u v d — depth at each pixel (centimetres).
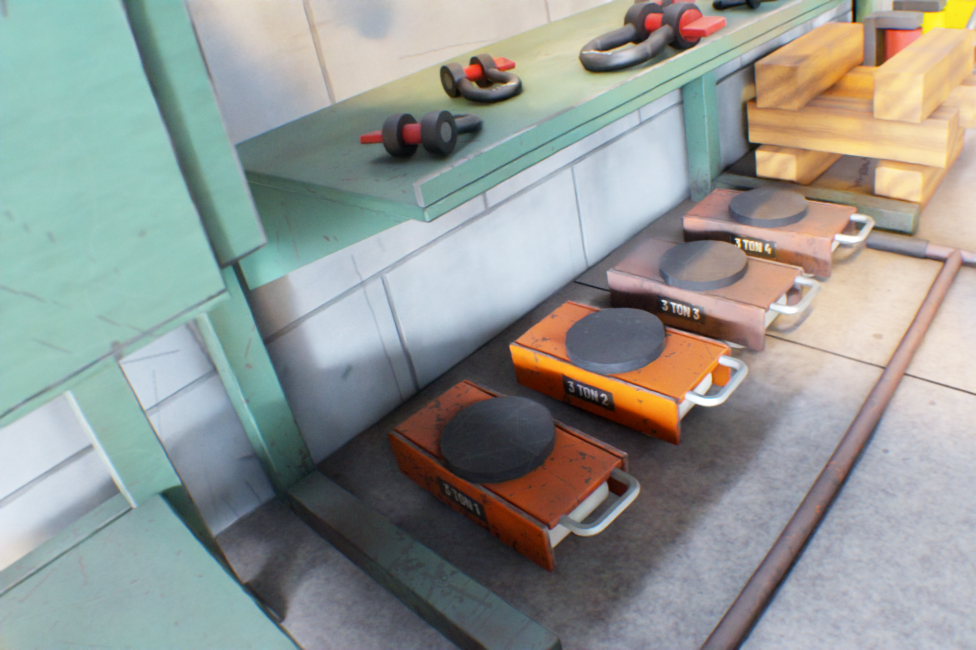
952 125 116.0
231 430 86.1
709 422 89.0
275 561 82.6
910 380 87.1
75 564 55.9
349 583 77.8
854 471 76.6
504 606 65.6
